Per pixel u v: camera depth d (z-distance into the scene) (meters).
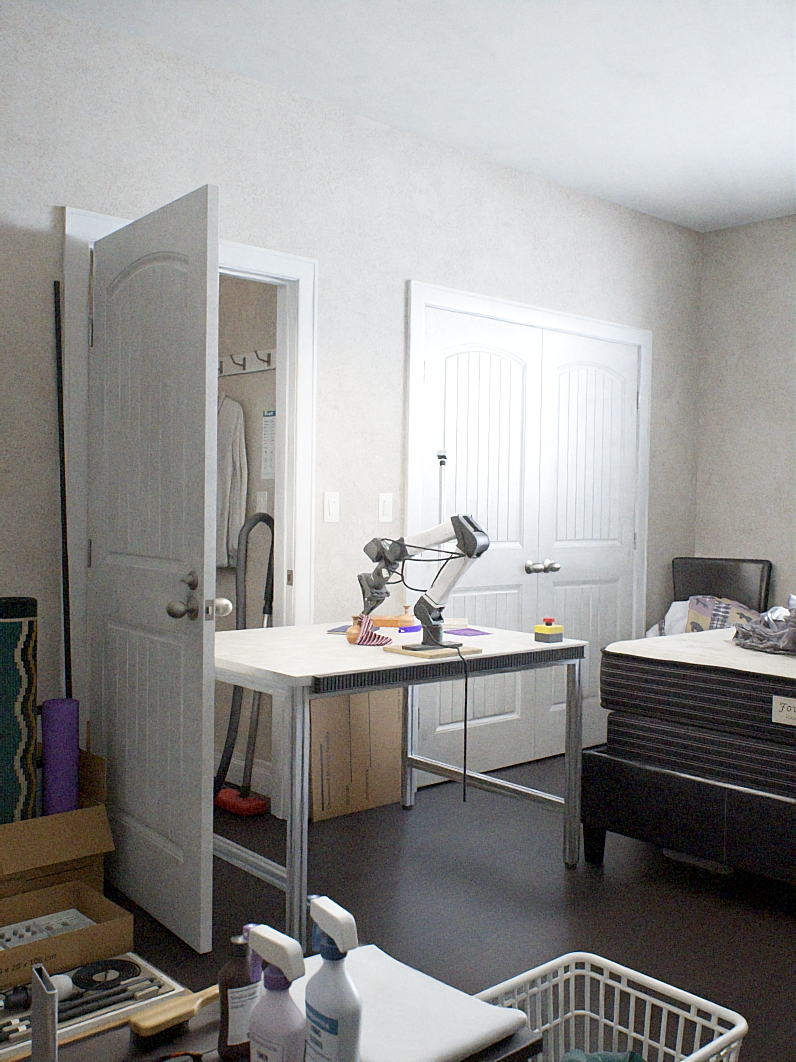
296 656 3.051
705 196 5.077
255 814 4.045
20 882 2.953
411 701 4.127
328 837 3.782
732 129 4.172
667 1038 2.391
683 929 3.009
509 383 4.736
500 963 2.768
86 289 3.337
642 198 5.126
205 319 2.722
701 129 4.177
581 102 3.917
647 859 3.601
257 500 4.344
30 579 3.258
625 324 5.300
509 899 3.217
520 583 4.823
